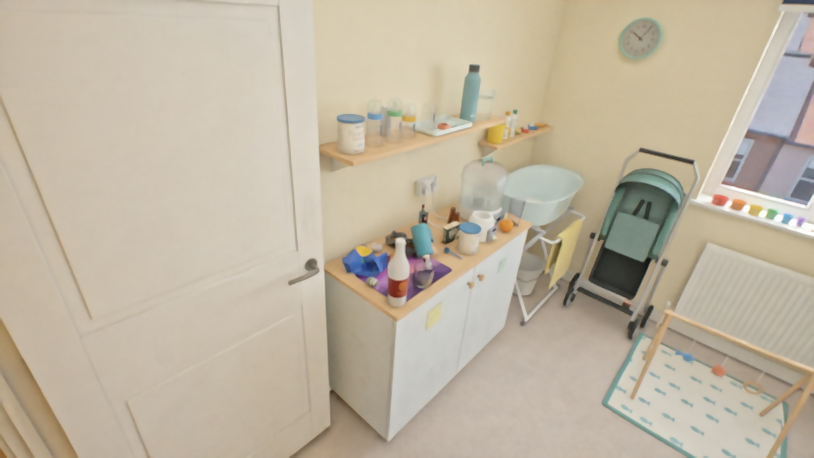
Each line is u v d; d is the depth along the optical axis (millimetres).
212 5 930
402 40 1639
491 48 2149
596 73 2618
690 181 2457
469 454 1911
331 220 1711
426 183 2094
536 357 2486
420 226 1751
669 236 2460
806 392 1831
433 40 1780
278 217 1287
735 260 2356
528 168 2883
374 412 1862
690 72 2289
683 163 2452
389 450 1902
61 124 811
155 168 969
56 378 984
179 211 1050
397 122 1800
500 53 2235
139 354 1117
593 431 2062
